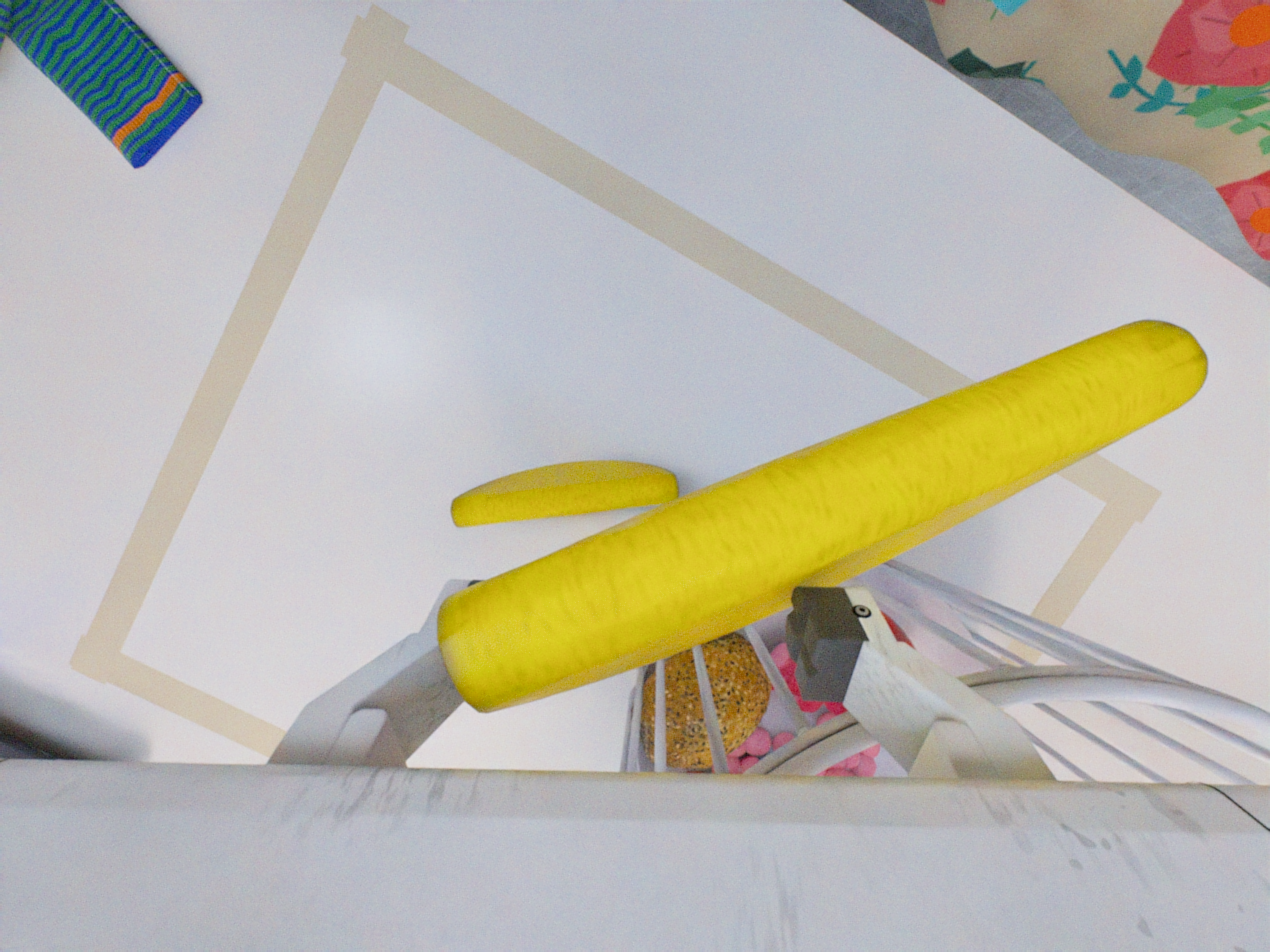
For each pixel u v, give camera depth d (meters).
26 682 0.415
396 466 0.396
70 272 0.373
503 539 0.405
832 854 0.055
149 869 0.053
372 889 0.052
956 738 0.075
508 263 0.376
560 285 0.379
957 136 0.369
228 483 0.395
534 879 0.053
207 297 0.376
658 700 0.264
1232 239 0.451
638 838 0.056
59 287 0.374
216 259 0.373
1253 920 0.051
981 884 0.053
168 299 0.376
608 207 0.372
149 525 0.399
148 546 0.401
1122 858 0.055
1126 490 0.407
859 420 0.396
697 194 0.372
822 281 0.381
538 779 0.063
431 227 0.372
